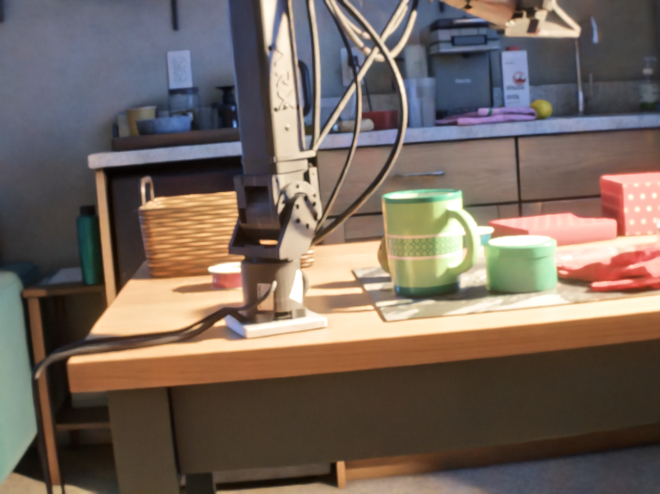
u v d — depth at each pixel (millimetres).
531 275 1079
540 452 2694
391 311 1043
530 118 2502
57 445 983
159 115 3006
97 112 3009
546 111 2589
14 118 2989
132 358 924
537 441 2690
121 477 966
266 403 988
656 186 1463
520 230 1440
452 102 2853
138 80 3008
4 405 2377
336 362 939
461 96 2853
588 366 1011
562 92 3095
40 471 2856
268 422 991
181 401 982
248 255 1007
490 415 1008
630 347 1013
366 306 1094
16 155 3002
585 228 1439
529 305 1018
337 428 997
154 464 967
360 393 995
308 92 2776
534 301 1036
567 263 1224
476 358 951
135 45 2996
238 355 931
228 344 954
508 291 1087
